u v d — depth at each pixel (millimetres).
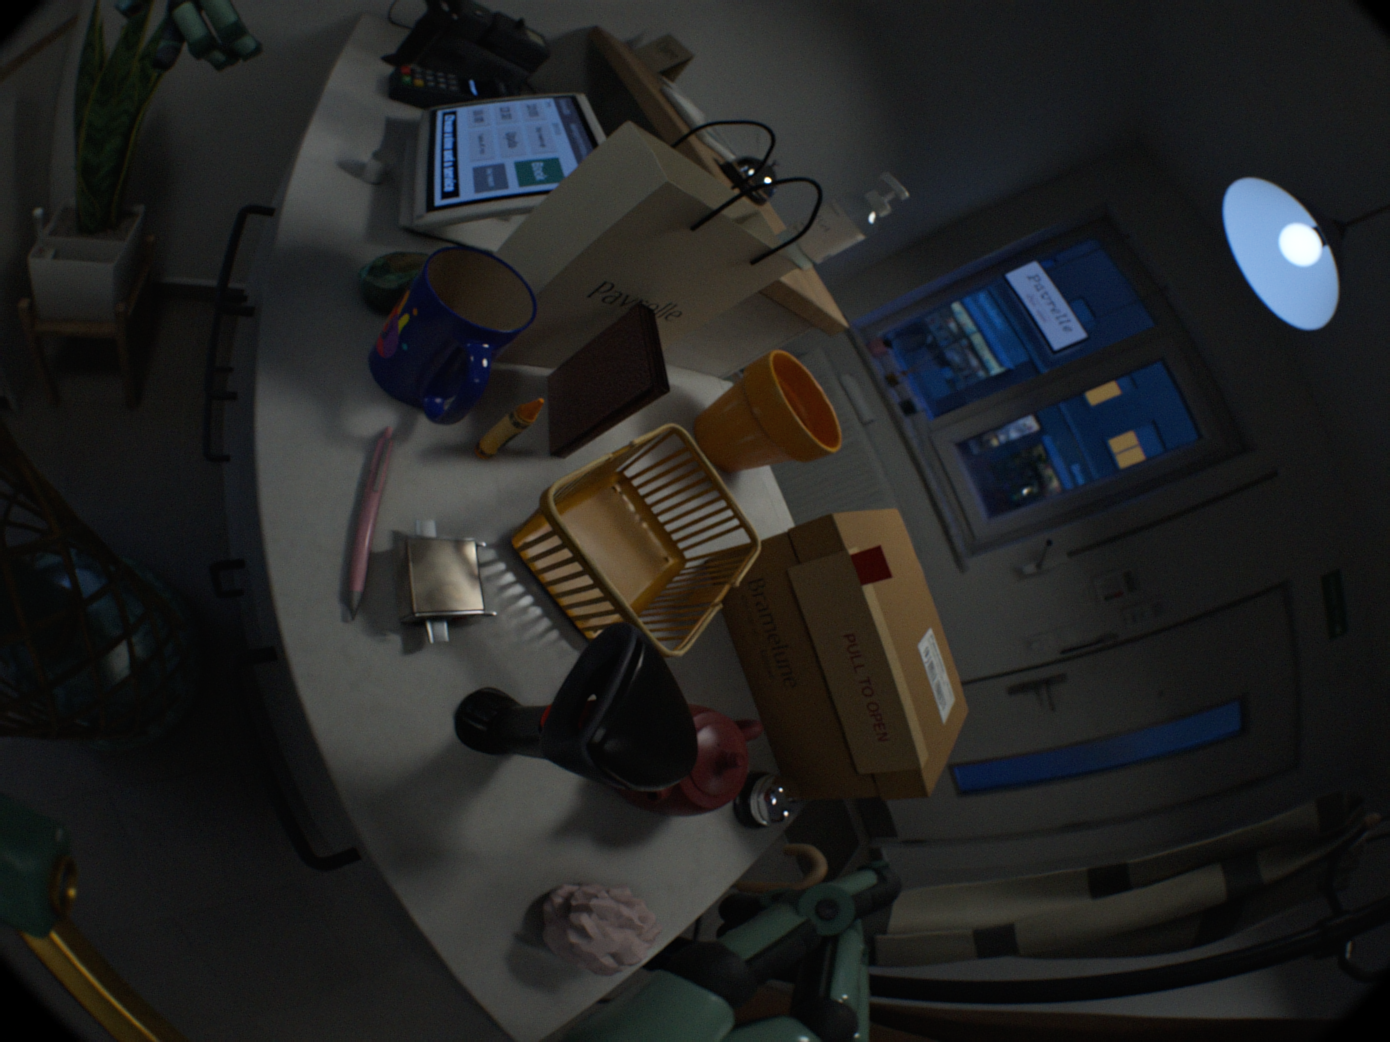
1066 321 1497
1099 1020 163
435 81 399
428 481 297
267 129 512
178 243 619
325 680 200
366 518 246
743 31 672
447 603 247
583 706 177
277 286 242
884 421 1928
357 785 185
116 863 283
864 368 1955
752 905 104
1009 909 355
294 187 263
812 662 414
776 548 436
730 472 587
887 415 1918
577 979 195
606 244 282
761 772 396
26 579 228
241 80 375
